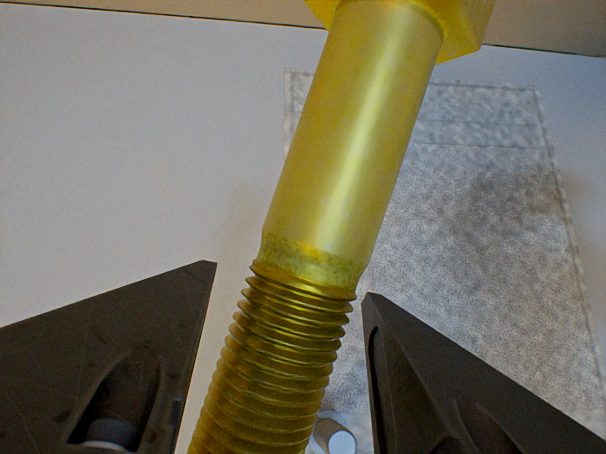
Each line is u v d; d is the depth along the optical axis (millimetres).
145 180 352
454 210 376
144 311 72
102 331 63
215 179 360
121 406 54
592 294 370
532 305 355
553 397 331
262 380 85
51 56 380
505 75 444
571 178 410
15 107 359
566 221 388
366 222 89
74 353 57
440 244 363
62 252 323
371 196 88
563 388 334
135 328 66
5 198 331
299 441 89
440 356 83
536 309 354
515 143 410
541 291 360
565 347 346
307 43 424
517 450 61
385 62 86
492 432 65
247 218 352
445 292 349
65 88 371
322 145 87
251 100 392
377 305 101
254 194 360
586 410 330
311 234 86
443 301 346
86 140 357
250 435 85
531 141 414
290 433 89
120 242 332
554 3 403
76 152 352
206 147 370
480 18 93
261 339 88
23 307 306
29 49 380
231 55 407
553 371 338
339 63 89
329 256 86
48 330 60
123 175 351
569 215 390
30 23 390
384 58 86
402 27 87
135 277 324
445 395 70
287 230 88
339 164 86
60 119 361
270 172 369
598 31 437
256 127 383
